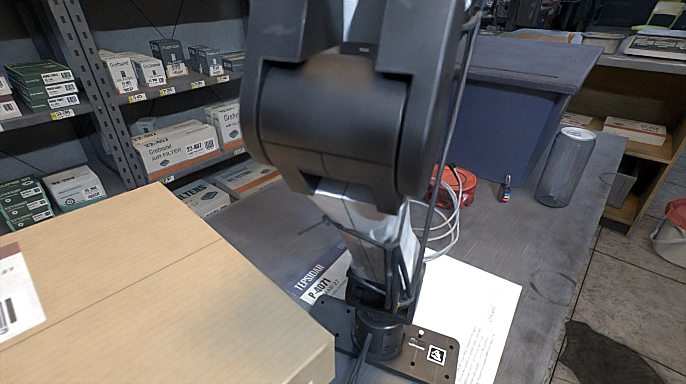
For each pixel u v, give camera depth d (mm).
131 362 219
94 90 1229
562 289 526
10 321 244
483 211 696
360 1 174
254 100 157
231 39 2062
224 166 2344
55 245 311
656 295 1660
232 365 217
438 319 477
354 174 158
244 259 296
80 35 1148
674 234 1802
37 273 283
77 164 1651
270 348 227
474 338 453
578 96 2329
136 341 231
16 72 1130
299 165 169
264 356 222
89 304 257
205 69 1574
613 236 2025
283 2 148
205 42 1949
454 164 747
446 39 127
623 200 2056
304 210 696
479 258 581
